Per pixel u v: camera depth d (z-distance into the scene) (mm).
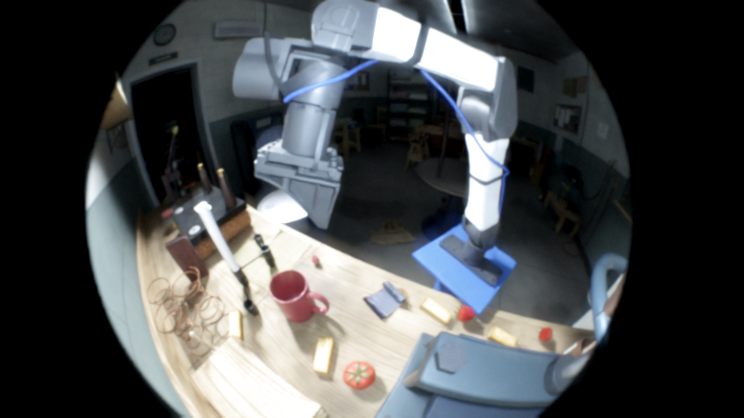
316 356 288
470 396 94
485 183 294
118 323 96
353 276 479
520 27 1331
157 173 3366
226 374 199
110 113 183
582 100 1229
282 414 163
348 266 508
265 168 193
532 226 1887
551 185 2600
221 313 354
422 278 1443
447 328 342
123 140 622
